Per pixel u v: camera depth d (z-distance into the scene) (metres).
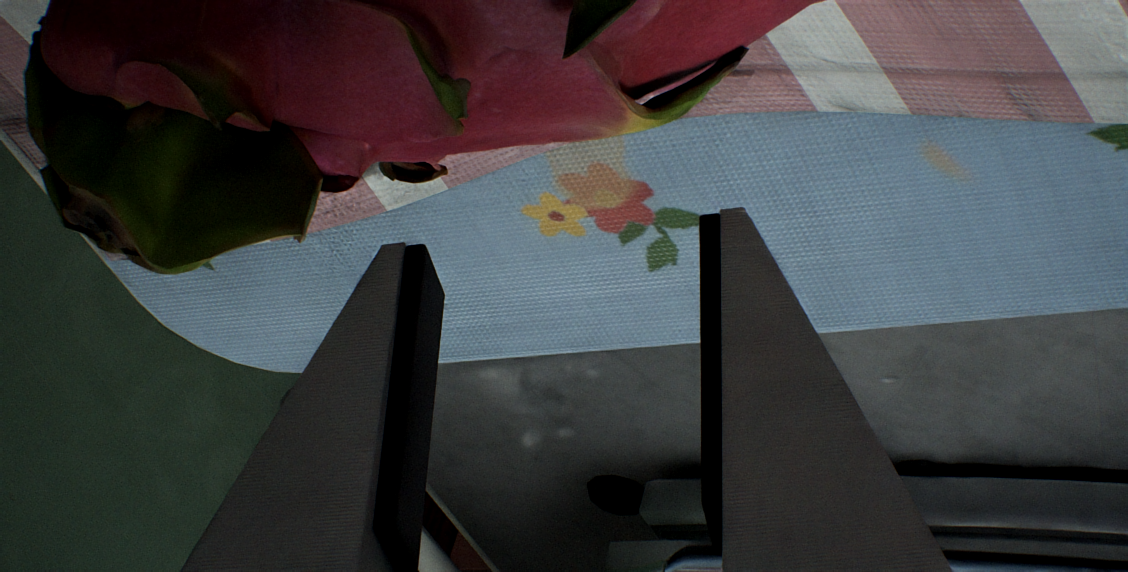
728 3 0.213
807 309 0.358
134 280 0.405
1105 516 0.395
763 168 0.331
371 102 0.205
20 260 0.600
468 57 0.202
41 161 0.377
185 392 0.667
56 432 0.607
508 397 0.437
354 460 0.165
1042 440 0.401
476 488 0.472
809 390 0.160
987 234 0.330
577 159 0.341
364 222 0.370
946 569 0.146
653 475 0.448
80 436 0.617
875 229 0.336
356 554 0.158
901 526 0.149
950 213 0.328
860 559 0.148
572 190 0.348
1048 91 0.298
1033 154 0.312
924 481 0.413
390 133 0.210
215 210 0.204
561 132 0.224
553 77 0.209
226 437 0.685
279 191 0.205
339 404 0.170
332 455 0.166
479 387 0.436
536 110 0.215
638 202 0.346
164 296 0.407
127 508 0.635
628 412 0.430
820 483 0.154
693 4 0.210
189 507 0.663
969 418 0.401
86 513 0.616
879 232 0.336
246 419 0.697
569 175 0.344
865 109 0.311
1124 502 0.396
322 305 0.395
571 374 0.423
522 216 0.357
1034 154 0.312
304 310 0.398
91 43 0.199
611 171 0.341
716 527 0.160
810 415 0.158
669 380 0.416
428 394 0.177
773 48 0.306
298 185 0.206
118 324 0.639
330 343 0.175
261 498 0.164
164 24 0.198
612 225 0.353
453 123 0.203
